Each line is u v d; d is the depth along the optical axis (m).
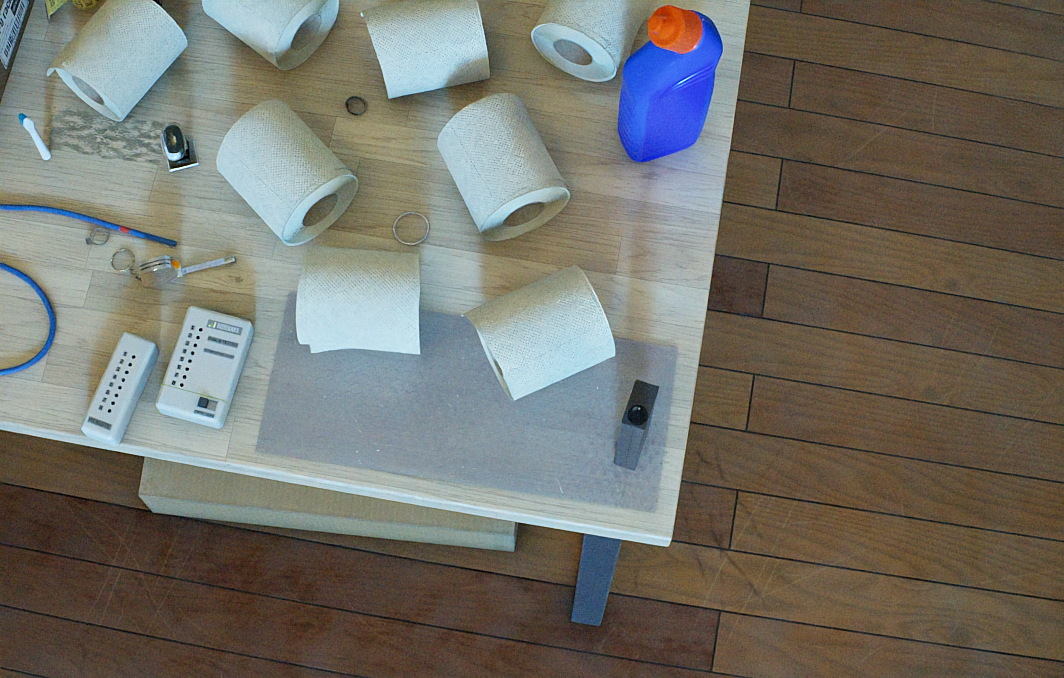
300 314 1.499
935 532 2.278
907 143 2.472
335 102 1.658
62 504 2.277
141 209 1.618
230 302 1.587
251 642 2.219
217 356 1.541
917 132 2.479
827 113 2.486
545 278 1.522
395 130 1.648
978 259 2.412
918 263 2.409
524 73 1.671
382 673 2.208
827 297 2.390
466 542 2.235
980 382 2.350
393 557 2.260
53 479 2.288
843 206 2.437
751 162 2.458
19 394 1.555
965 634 2.232
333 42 1.680
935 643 2.228
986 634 2.232
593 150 1.644
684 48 1.447
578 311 1.489
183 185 1.627
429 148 1.642
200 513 2.241
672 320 1.587
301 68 1.670
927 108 2.492
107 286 1.592
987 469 2.309
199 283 1.593
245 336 1.550
